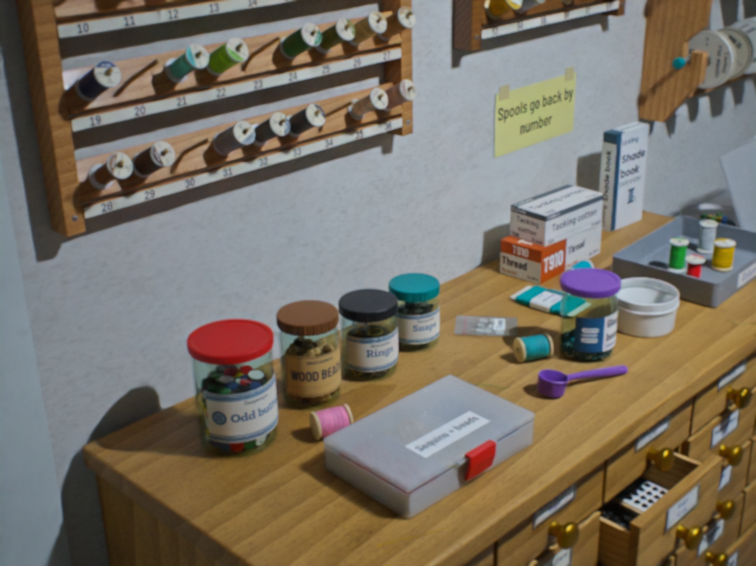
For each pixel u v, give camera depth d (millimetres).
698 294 1464
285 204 1302
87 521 1210
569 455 1123
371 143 1385
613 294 1279
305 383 1206
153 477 1101
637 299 1447
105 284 1140
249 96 1215
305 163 1308
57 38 987
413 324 1333
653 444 1292
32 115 1026
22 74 1007
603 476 1224
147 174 1092
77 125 1026
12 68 998
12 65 997
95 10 1005
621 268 1537
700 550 1505
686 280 1470
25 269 1065
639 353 1338
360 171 1384
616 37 1746
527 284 1550
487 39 1502
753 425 1527
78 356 1140
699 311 1451
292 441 1161
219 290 1262
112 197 1083
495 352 1349
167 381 1241
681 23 1752
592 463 1137
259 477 1097
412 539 995
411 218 1486
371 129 1329
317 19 1259
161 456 1138
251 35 1194
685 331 1394
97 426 1184
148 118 1123
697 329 1399
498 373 1297
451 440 1081
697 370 1293
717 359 1319
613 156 1693
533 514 1115
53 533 1155
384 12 1313
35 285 1078
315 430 1157
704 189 2136
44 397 1123
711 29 1977
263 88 1184
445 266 1574
